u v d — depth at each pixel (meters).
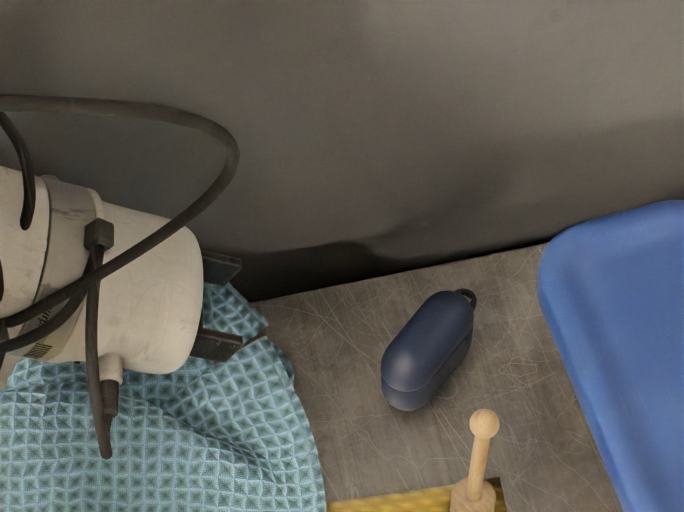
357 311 0.825
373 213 0.849
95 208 0.683
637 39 0.765
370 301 0.828
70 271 0.665
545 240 0.912
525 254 0.838
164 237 0.616
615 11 0.743
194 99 0.733
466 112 0.787
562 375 0.803
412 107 0.774
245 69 0.722
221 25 0.692
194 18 0.685
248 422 0.790
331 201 0.830
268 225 0.837
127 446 0.756
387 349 0.763
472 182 0.843
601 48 0.765
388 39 0.725
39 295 0.661
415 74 0.752
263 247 0.855
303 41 0.713
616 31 0.756
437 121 0.788
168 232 0.614
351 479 0.779
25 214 0.657
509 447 0.785
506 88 0.777
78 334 0.676
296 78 0.735
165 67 0.709
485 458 0.699
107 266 0.633
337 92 0.751
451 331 0.764
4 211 0.657
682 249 0.763
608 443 0.711
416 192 0.840
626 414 0.719
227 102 0.740
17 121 0.719
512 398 0.798
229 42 0.703
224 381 0.793
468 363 0.808
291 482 0.772
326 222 0.846
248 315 0.820
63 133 0.734
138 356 0.695
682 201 0.772
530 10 0.729
